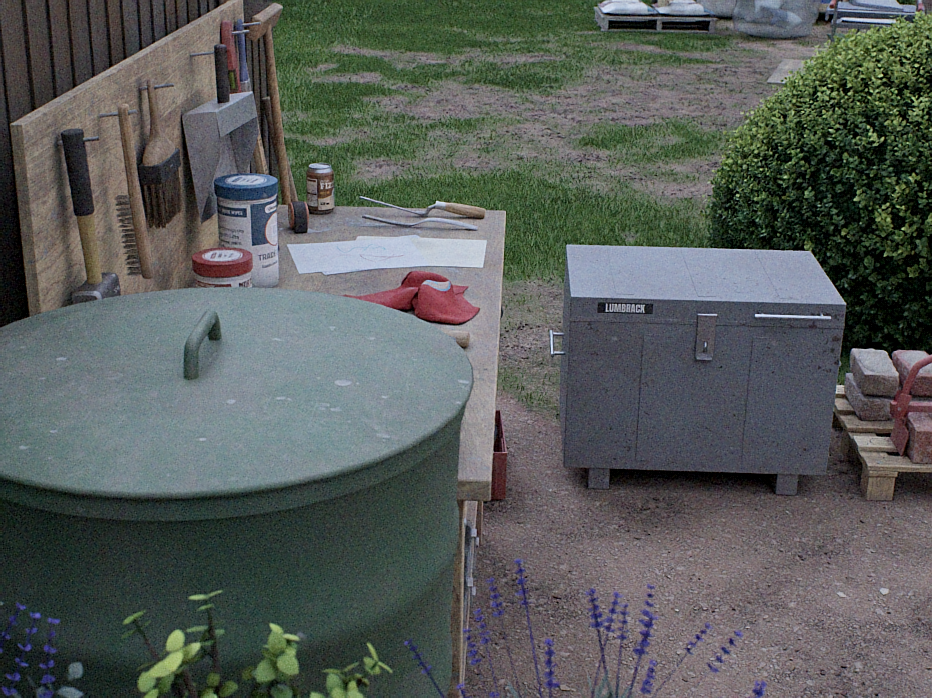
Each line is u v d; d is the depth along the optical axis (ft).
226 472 4.072
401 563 4.532
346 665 4.474
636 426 12.513
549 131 28.134
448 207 10.745
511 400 14.773
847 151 16.039
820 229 16.043
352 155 25.691
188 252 9.009
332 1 47.910
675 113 30.179
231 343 4.981
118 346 4.948
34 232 6.110
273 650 2.960
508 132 27.999
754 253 13.436
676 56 37.969
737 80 34.337
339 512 4.242
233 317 5.268
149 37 8.989
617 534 11.979
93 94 6.899
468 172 24.645
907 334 15.568
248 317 5.272
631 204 22.679
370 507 4.322
